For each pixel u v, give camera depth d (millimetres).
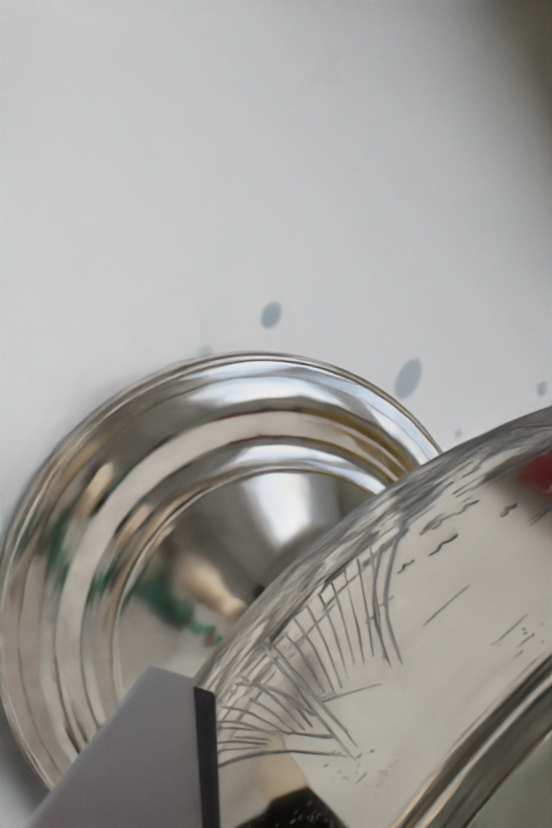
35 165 263
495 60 292
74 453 258
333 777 87
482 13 291
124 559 247
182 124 271
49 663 254
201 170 273
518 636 85
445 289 290
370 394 276
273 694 101
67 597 252
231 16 274
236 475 252
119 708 86
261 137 276
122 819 71
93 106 266
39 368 264
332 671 97
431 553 102
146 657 243
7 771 264
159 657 243
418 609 96
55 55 263
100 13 266
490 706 78
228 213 275
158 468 254
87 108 265
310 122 279
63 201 264
